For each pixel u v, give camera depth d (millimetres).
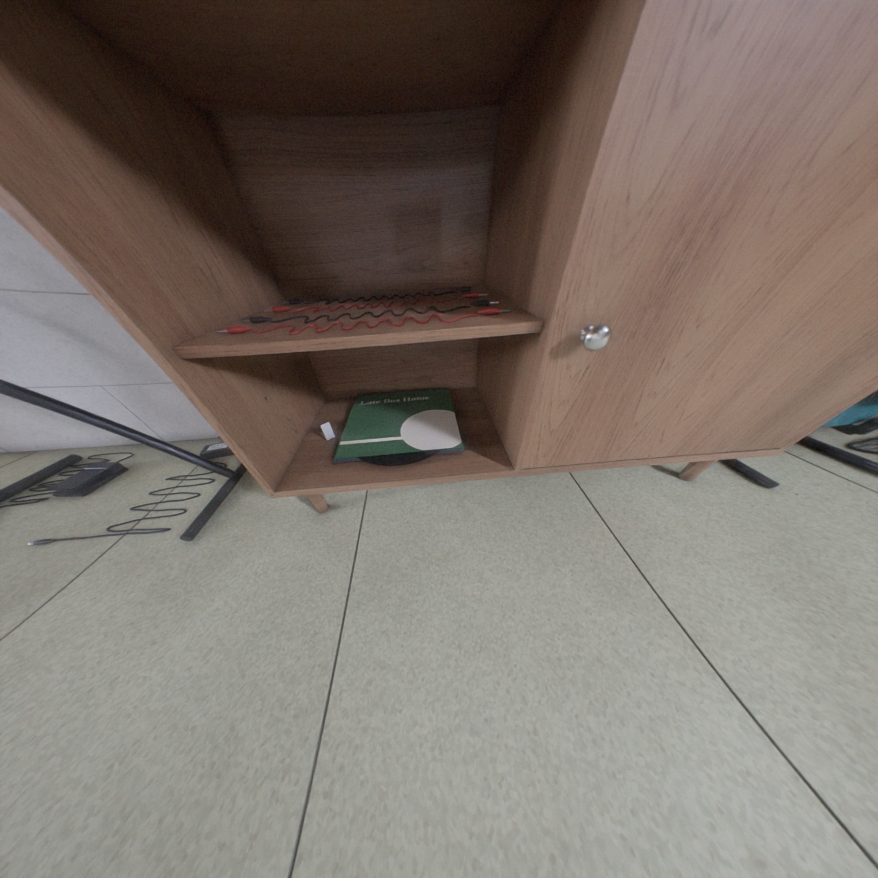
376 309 486
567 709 363
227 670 418
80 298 650
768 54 228
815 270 328
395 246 586
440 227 570
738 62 227
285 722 370
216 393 404
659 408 446
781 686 384
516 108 409
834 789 331
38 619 510
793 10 220
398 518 618
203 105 450
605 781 323
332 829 310
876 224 307
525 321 355
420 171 515
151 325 325
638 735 347
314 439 662
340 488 530
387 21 300
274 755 350
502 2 295
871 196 292
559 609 452
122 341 712
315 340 348
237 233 497
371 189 526
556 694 373
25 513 713
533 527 578
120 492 749
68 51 312
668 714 360
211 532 621
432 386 830
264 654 429
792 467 681
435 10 293
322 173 510
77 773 367
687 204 273
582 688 377
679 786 323
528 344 412
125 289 306
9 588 562
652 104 232
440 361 775
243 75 376
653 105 232
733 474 671
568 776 325
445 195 539
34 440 903
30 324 685
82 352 728
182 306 367
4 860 336
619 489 650
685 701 369
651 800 316
